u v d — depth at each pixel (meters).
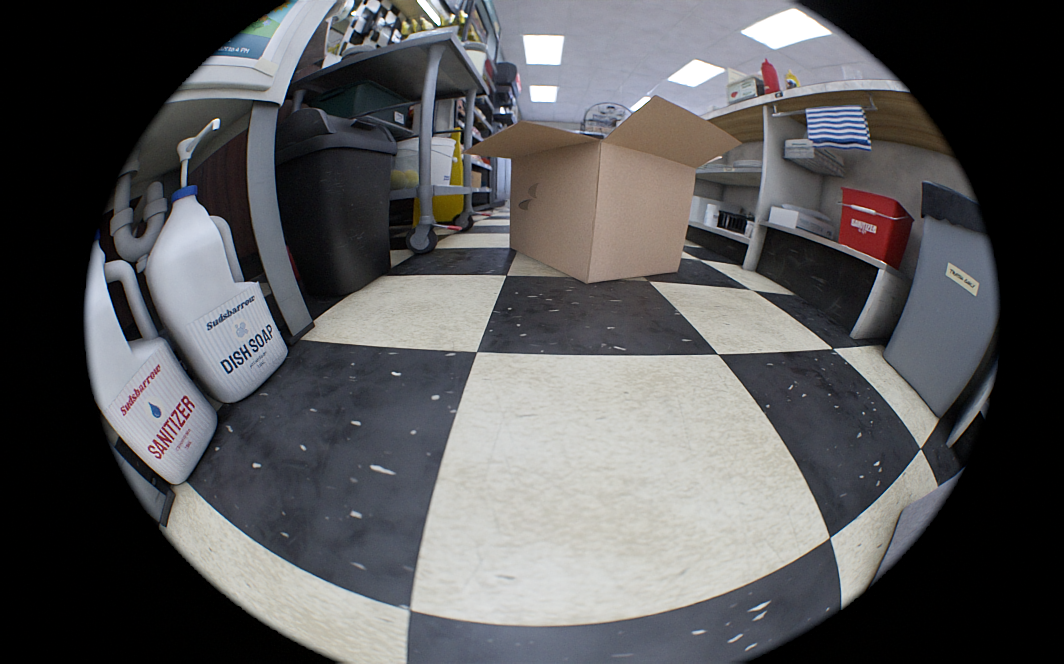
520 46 2.127
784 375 0.273
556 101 4.875
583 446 0.200
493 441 0.202
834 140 0.267
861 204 0.303
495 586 0.087
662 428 0.215
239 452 0.124
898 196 0.236
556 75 3.290
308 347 0.299
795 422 0.198
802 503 0.109
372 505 0.130
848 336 0.372
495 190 2.262
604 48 2.065
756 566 0.072
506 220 1.591
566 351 0.327
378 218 0.508
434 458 0.180
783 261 0.646
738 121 0.671
